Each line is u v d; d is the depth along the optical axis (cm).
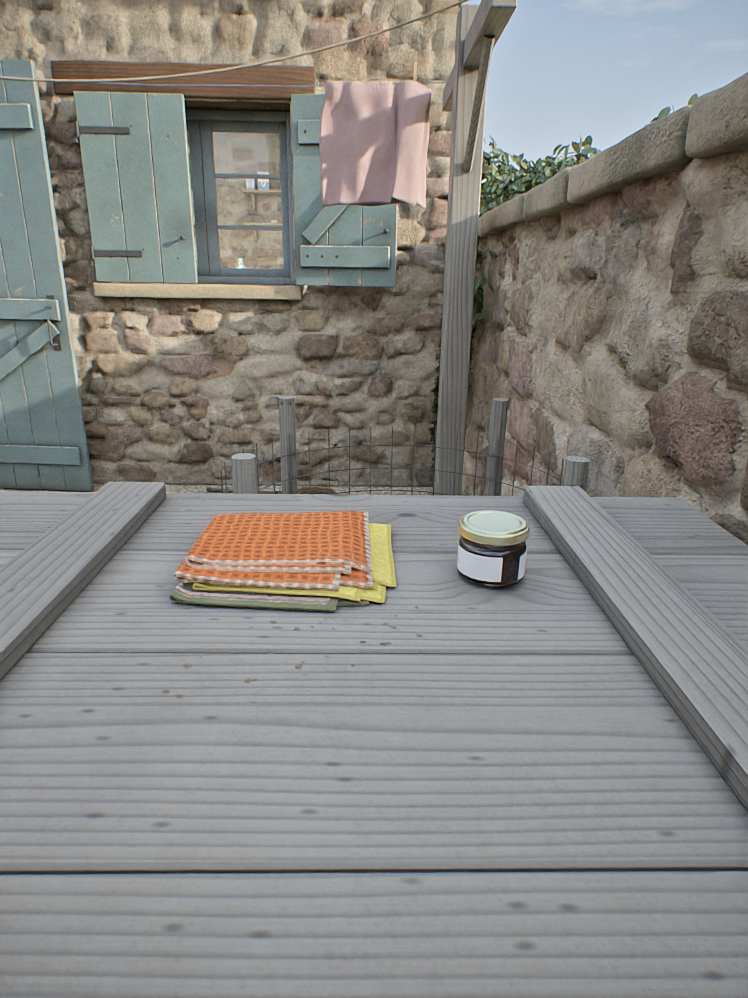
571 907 24.1
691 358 89.9
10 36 298.9
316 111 302.4
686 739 33.1
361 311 344.9
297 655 39.9
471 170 194.3
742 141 71.3
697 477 87.4
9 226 310.5
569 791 29.5
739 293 75.3
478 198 197.0
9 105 291.0
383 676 37.9
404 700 35.8
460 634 42.5
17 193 305.2
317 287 338.7
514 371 183.4
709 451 83.2
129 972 21.6
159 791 29.1
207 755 31.4
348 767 30.8
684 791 29.7
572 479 83.6
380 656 39.9
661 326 96.1
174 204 319.5
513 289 196.2
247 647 40.6
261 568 47.4
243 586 46.5
